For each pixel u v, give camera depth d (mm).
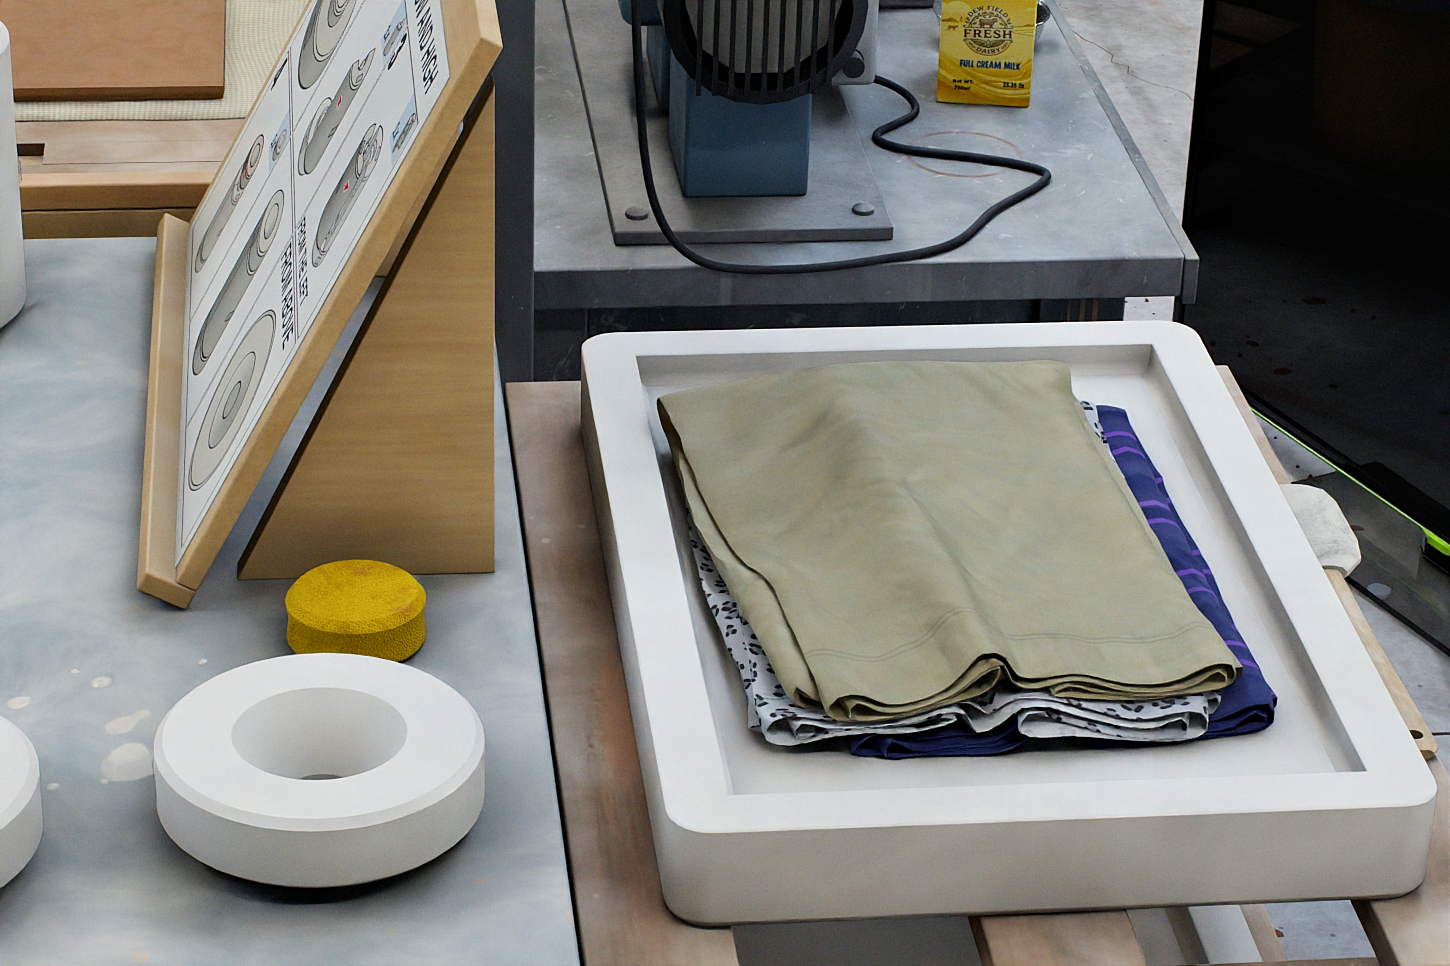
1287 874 1663
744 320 2844
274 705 1664
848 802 1640
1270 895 1668
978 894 1648
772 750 1711
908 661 1726
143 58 2435
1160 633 1764
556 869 1629
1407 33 3503
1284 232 3750
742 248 2800
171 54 2442
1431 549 3649
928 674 1715
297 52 2107
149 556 1824
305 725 1668
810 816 1628
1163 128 4687
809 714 1704
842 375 1961
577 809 1728
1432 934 1657
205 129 2360
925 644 1731
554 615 1891
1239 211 3814
